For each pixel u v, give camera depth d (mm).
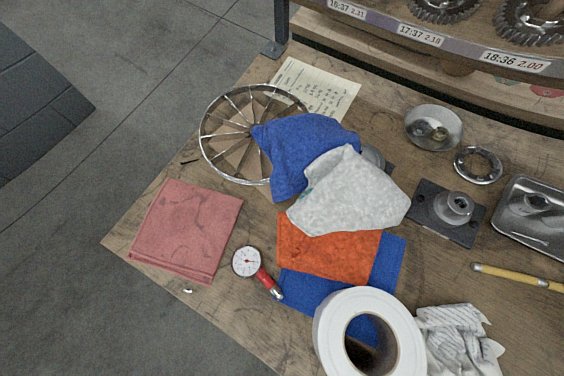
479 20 465
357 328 542
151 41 2084
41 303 1431
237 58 2009
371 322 545
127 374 1307
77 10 2194
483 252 592
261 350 533
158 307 1401
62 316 1405
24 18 2145
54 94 1629
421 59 799
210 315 558
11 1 2193
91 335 1369
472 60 607
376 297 463
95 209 1602
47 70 1556
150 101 1881
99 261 1493
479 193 640
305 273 581
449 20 457
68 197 1634
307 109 695
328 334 445
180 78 1950
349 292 467
